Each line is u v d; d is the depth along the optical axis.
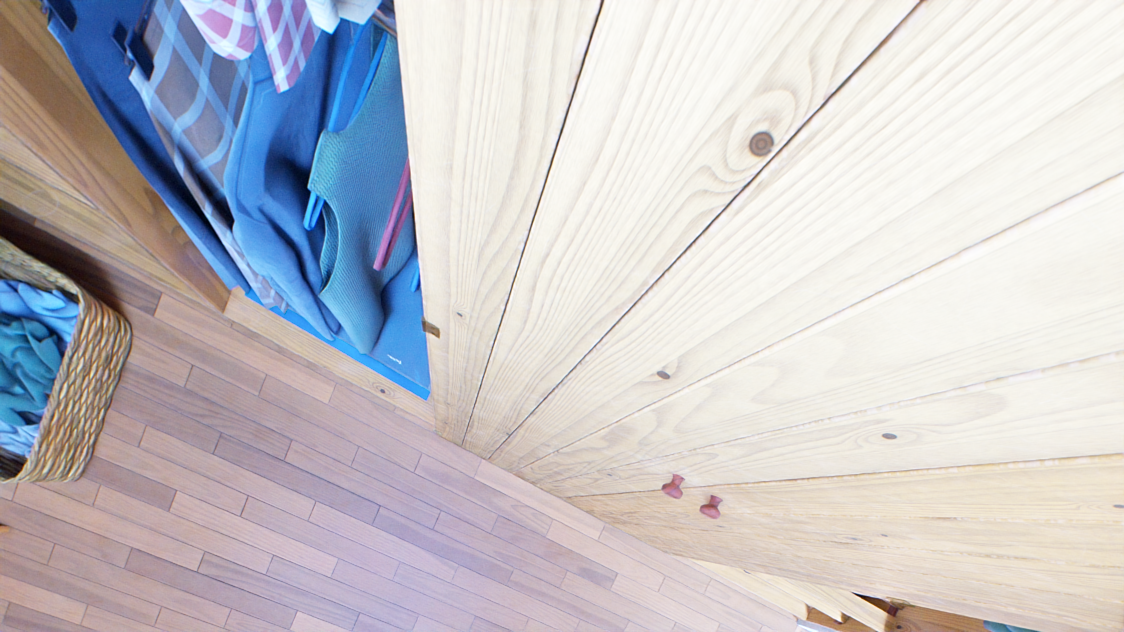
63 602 1.527
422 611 1.768
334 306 1.035
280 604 1.662
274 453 1.567
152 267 1.345
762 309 0.314
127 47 0.627
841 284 0.266
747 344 0.357
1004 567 0.530
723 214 0.259
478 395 0.860
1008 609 0.656
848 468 0.472
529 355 0.570
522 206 0.325
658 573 1.934
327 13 0.353
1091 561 0.431
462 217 0.368
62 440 1.325
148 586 1.567
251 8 0.410
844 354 0.319
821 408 0.393
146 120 0.814
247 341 1.492
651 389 0.506
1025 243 0.203
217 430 1.523
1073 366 0.249
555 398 0.677
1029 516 0.407
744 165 0.226
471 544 1.757
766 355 0.359
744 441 0.523
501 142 0.280
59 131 0.778
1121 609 0.496
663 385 0.484
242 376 1.507
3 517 1.451
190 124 0.776
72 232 1.295
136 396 1.461
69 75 0.758
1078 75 0.149
